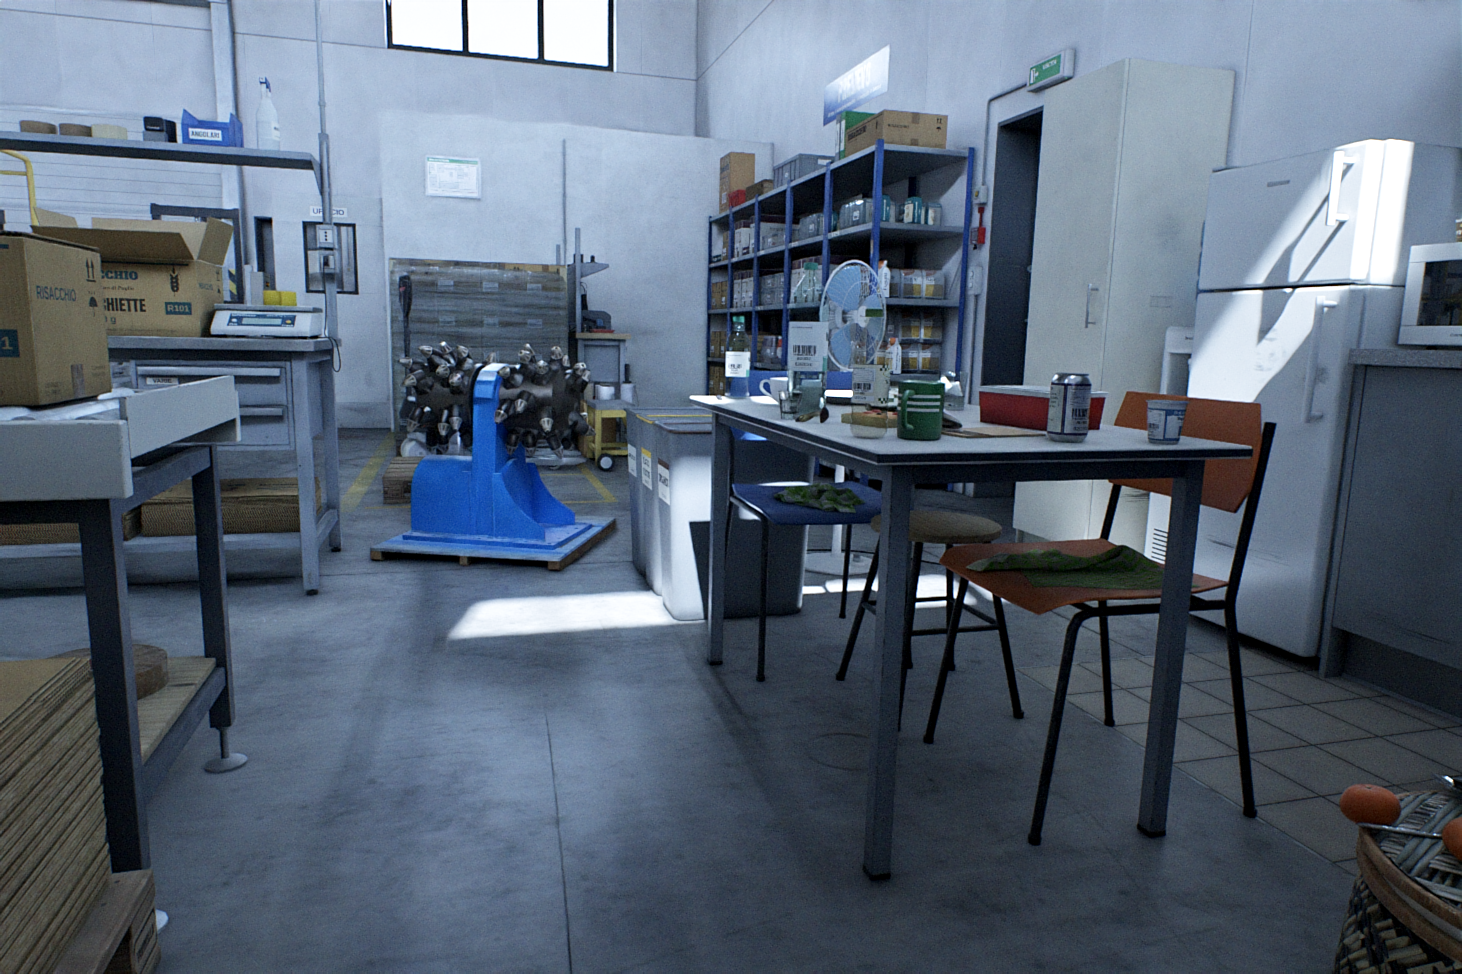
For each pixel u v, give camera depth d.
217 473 1.843
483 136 8.005
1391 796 0.943
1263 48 3.426
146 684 1.664
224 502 3.131
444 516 3.783
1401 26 2.926
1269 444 1.711
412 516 3.826
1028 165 5.178
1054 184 3.832
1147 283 3.592
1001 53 5.063
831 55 7.339
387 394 8.373
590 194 8.333
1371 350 2.389
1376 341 2.513
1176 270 3.620
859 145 5.553
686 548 2.915
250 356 2.988
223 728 1.906
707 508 2.908
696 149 8.531
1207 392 2.943
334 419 3.682
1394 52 2.949
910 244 6.077
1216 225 2.892
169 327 2.957
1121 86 3.433
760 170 8.729
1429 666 2.370
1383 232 2.459
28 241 1.341
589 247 8.406
